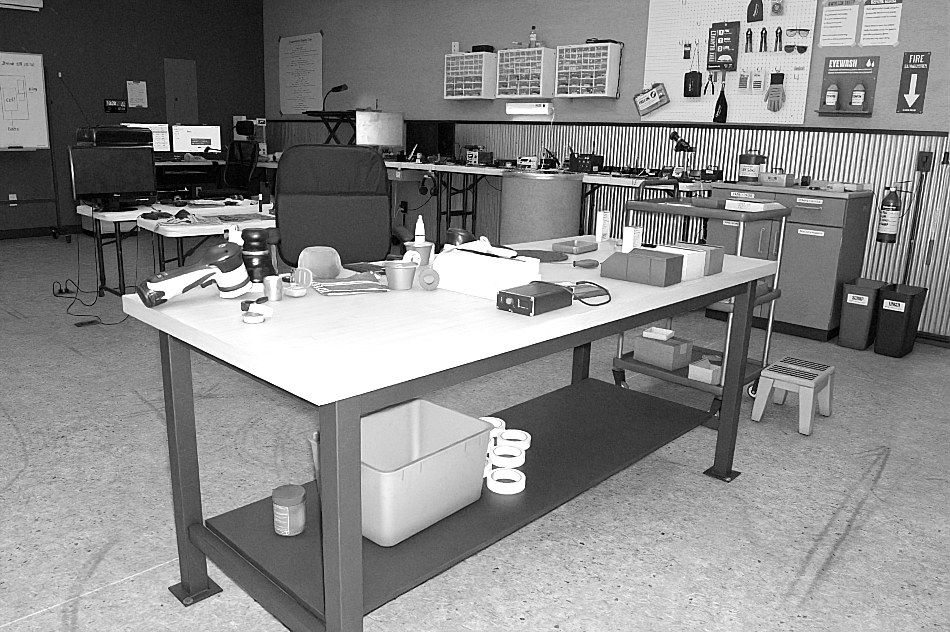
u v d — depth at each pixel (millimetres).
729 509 2251
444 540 1637
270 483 2327
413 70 7065
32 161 7209
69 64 7281
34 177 7252
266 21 8717
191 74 8246
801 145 4640
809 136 4591
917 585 1858
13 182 7117
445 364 1250
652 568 1924
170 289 1454
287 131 8716
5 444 2517
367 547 1597
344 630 1249
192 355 3620
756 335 4371
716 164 5061
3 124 6554
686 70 5103
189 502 1677
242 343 1234
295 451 2570
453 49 6494
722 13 4854
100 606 1677
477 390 3261
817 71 4510
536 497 1850
